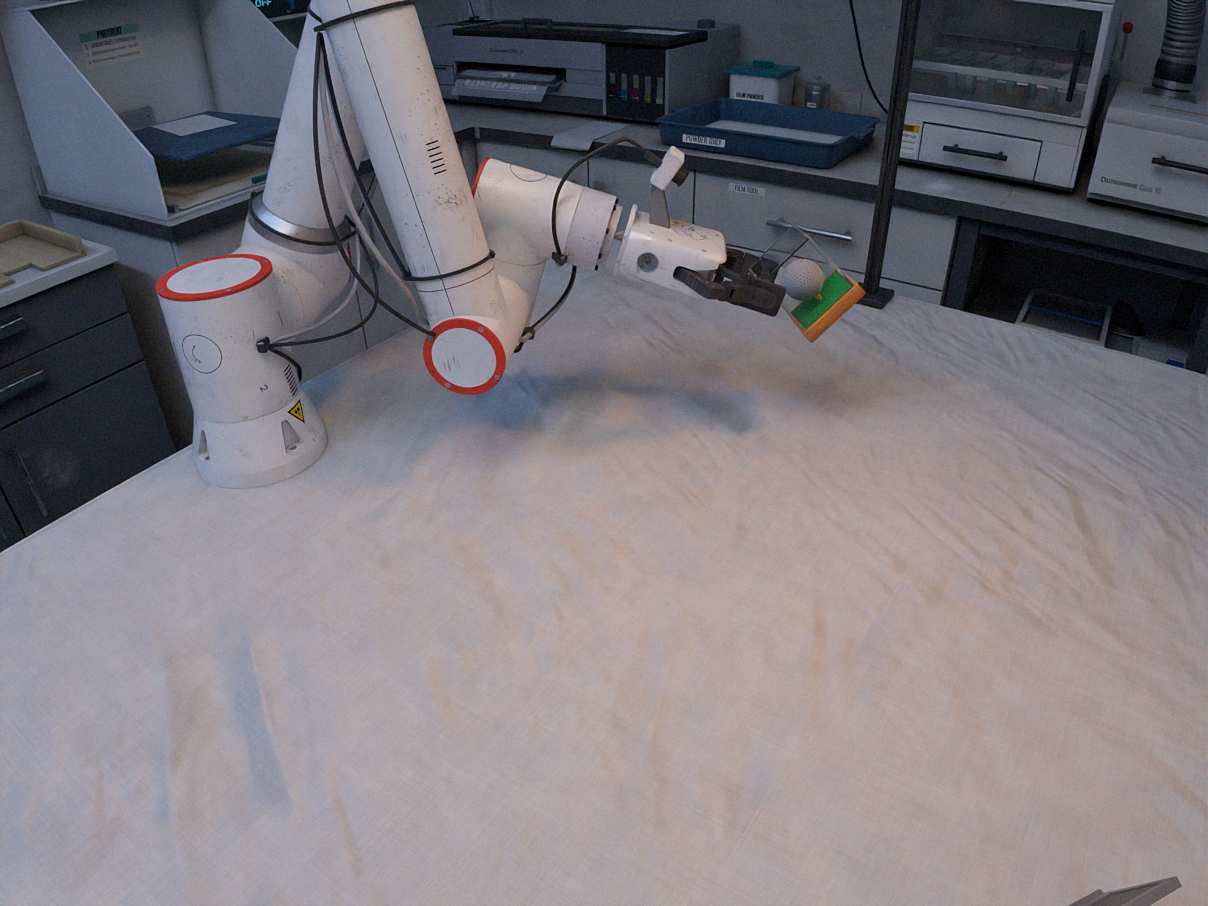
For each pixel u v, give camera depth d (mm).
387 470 881
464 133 2155
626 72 2071
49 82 1587
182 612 704
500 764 577
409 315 2231
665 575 739
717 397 997
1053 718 594
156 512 824
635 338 1133
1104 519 790
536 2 2621
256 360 807
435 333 755
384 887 499
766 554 760
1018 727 589
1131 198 1522
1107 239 1470
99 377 1647
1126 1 1747
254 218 855
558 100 2231
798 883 498
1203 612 677
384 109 649
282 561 760
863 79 2194
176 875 501
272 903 488
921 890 489
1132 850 500
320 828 533
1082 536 769
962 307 1732
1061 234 1514
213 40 1998
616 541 779
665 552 765
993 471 862
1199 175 1430
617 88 2108
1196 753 558
